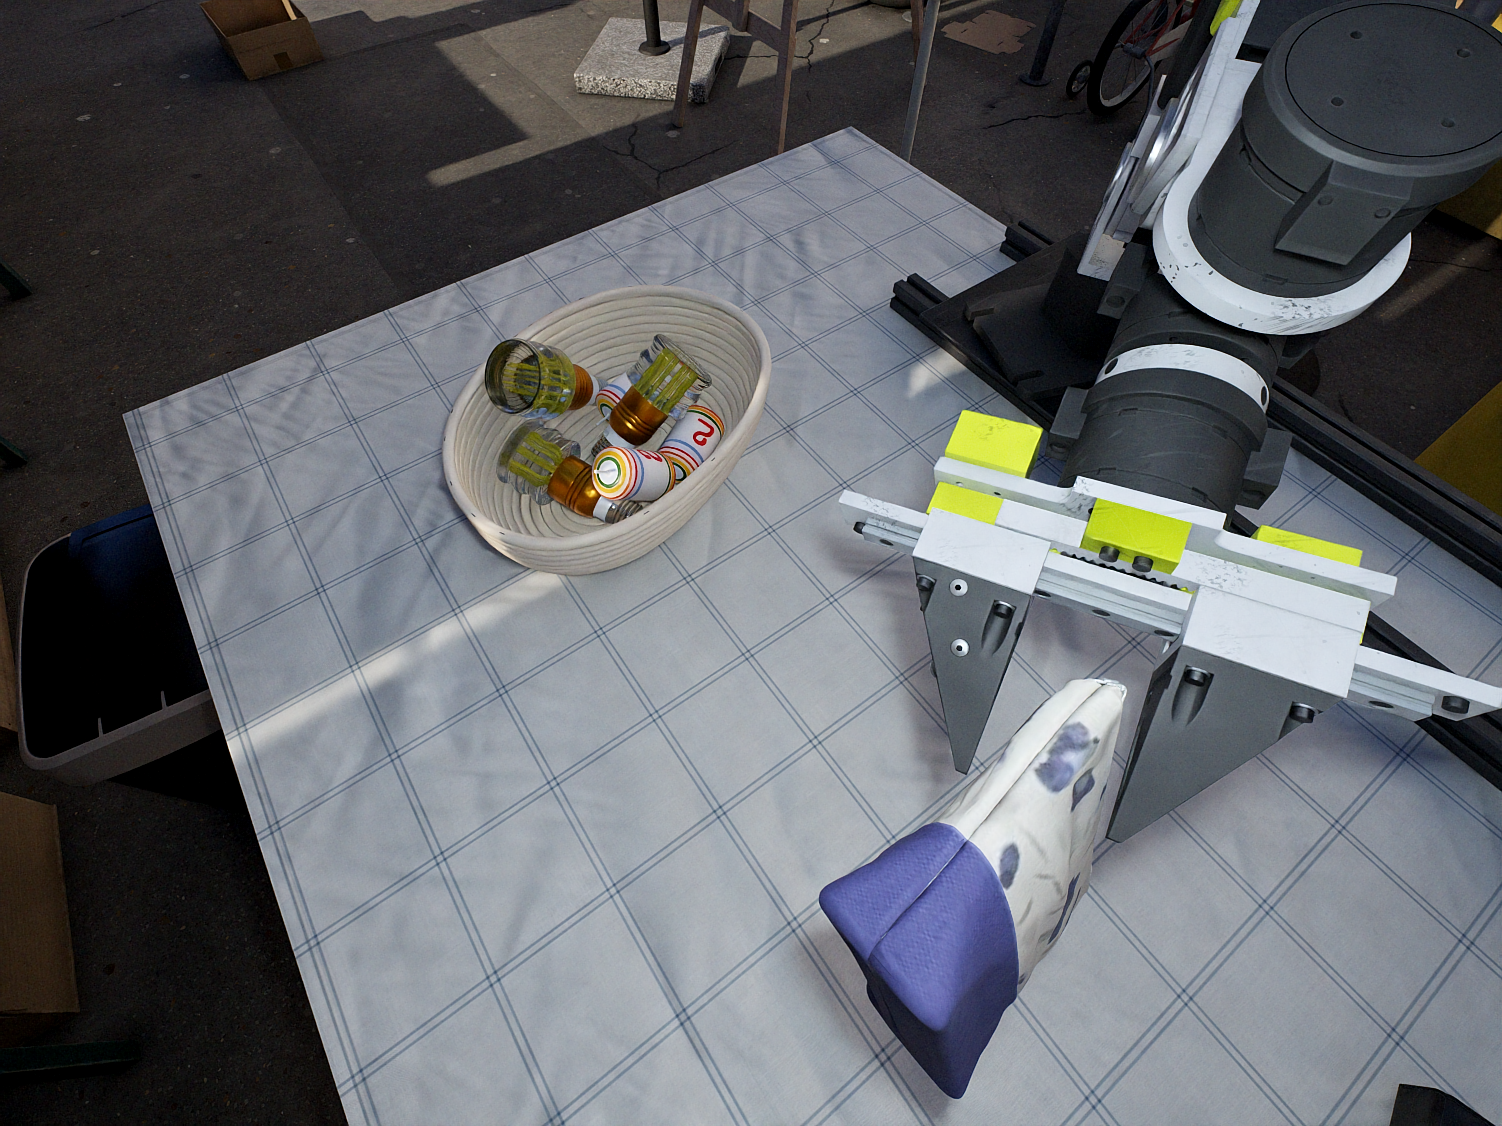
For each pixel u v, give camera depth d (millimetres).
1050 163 2291
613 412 566
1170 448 232
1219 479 231
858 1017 397
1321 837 447
